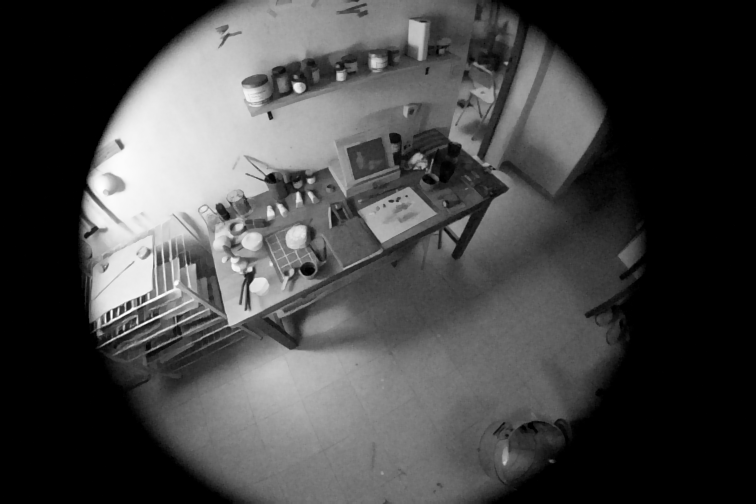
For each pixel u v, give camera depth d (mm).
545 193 2341
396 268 2015
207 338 1572
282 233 1246
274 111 1113
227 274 1135
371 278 1976
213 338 1566
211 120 1001
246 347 1722
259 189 1396
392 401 1508
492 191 1313
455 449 1339
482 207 1487
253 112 929
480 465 1277
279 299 1058
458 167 1461
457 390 1520
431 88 1432
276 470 1311
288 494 1236
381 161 1334
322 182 1439
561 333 1659
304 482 1276
